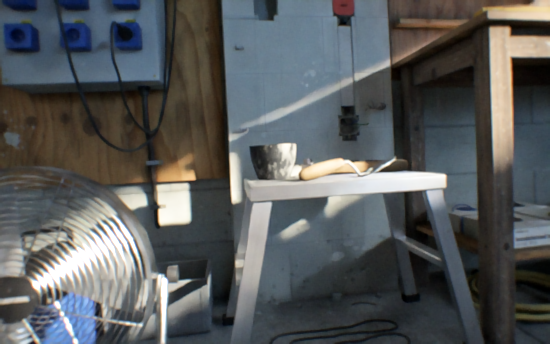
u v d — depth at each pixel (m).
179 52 1.181
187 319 0.977
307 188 0.765
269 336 0.961
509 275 0.844
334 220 1.194
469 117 1.359
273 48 1.143
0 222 0.599
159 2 1.086
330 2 1.164
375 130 1.202
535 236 0.895
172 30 1.175
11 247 0.598
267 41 1.140
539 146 1.408
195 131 1.199
